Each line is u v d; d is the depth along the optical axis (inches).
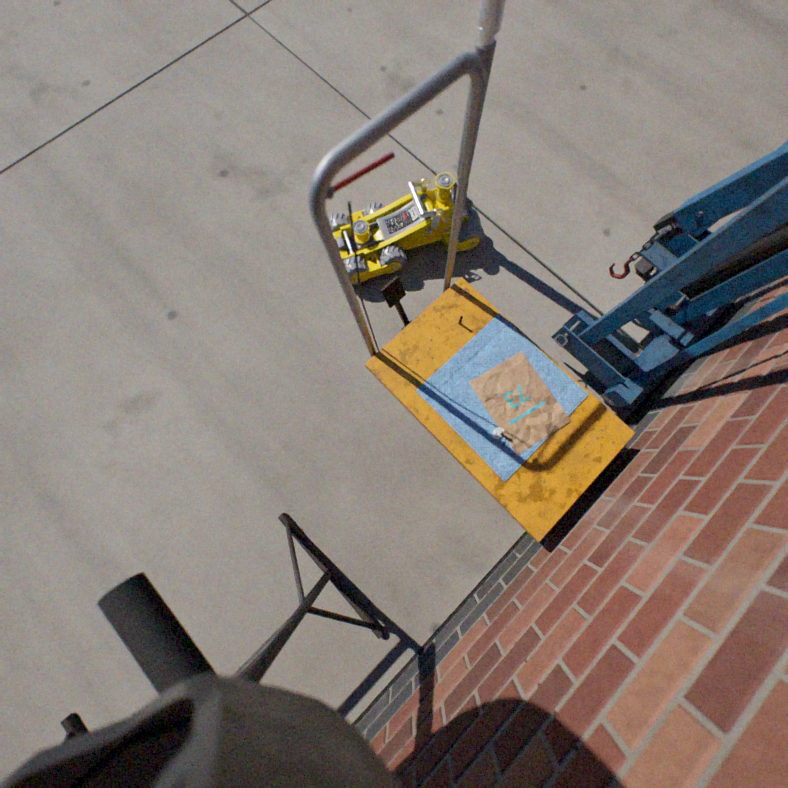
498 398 39.71
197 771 6.55
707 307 41.67
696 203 34.76
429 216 49.41
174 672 19.18
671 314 42.38
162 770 16.53
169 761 16.40
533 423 39.05
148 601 20.59
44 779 13.02
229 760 6.76
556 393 39.88
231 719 7.94
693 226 36.47
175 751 16.21
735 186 31.48
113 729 12.83
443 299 42.76
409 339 41.57
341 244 52.26
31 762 11.74
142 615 19.97
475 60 18.82
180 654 19.78
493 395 39.79
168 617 20.75
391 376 40.53
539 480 37.83
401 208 52.65
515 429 38.90
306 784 7.49
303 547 46.21
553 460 38.32
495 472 38.03
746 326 33.10
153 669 19.05
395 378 40.47
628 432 39.01
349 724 12.16
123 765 15.07
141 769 15.87
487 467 38.15
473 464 38.23
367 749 11.22
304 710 10.64
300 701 11.38
